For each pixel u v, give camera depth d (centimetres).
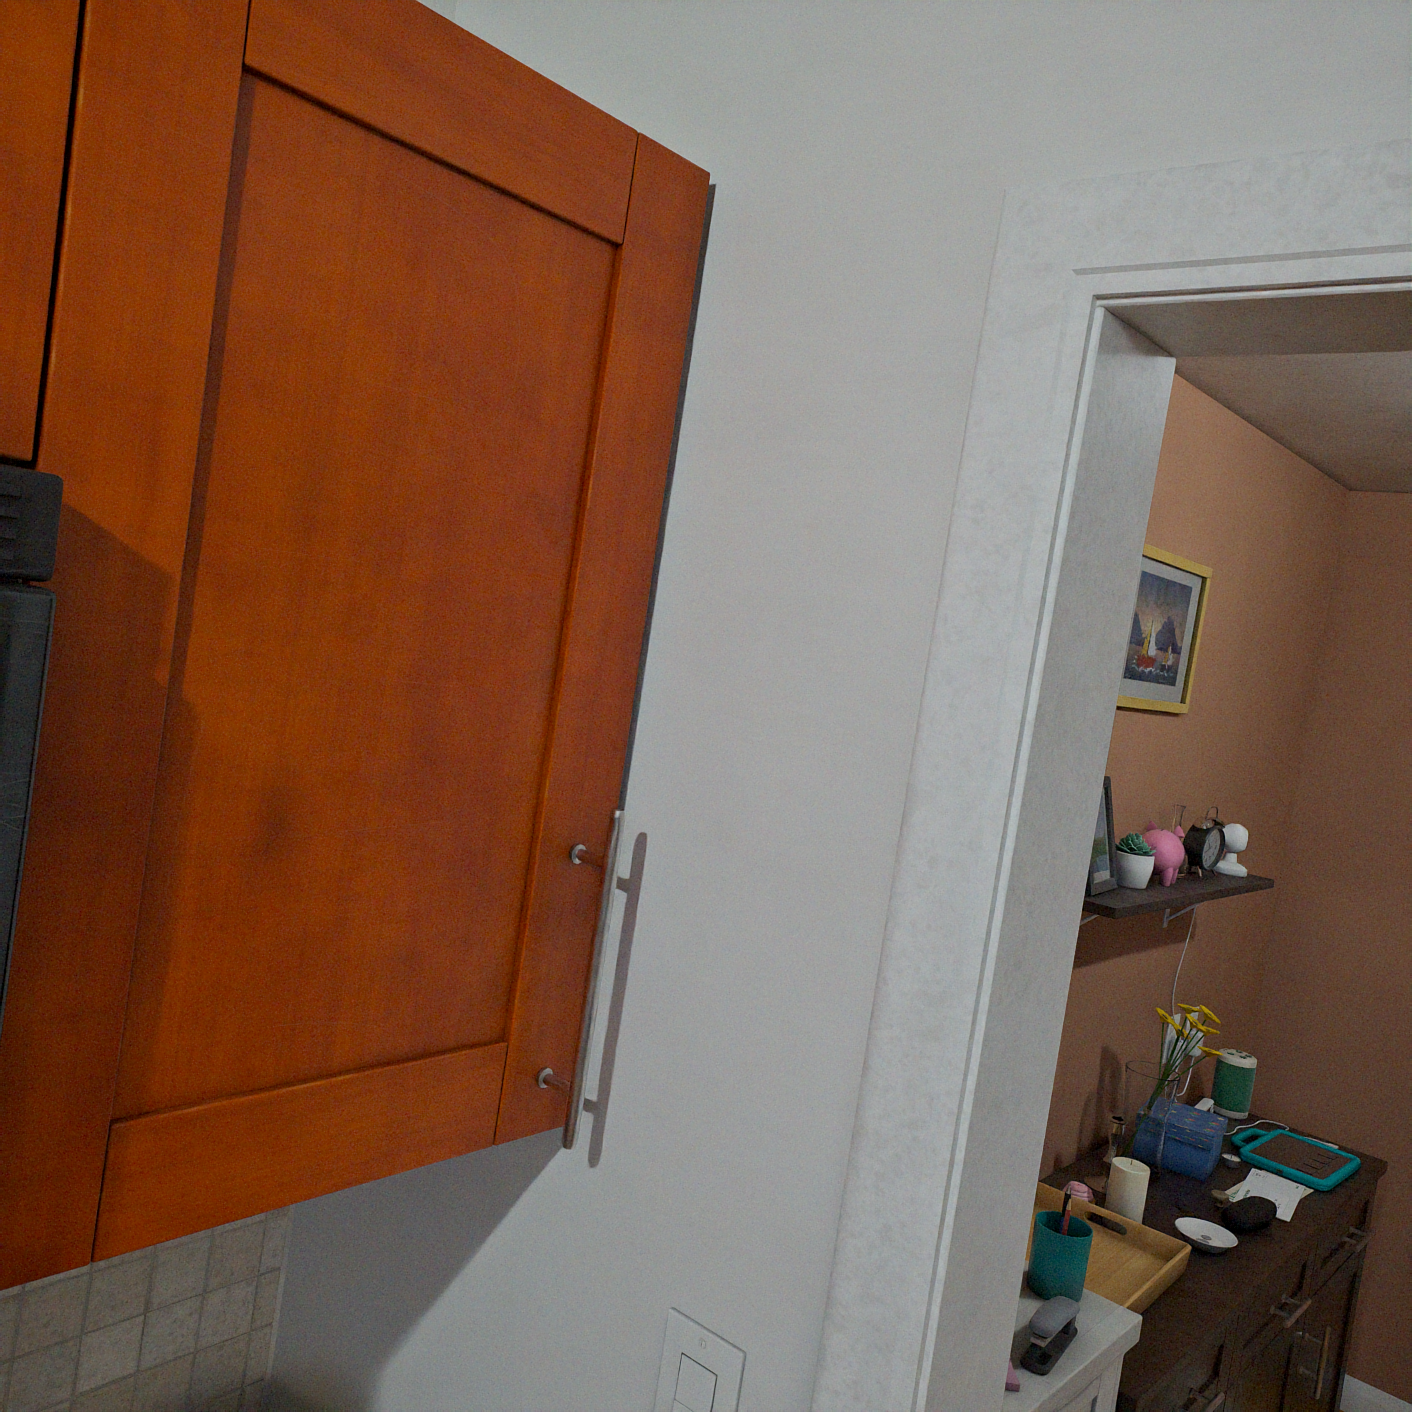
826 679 88.2
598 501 91.6
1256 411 276.4
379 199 75.5
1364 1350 344.0
